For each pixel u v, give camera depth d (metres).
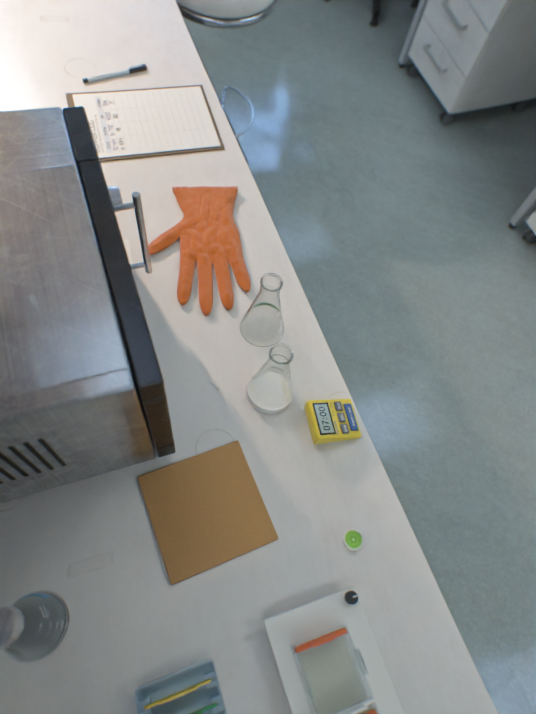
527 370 2.021
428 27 2.585
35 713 0.629
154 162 1.076
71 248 0.601
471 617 1.577
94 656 0.659
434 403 1.907
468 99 2.535
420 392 1.923
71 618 0.675
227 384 0.856
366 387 1.908
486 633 1.561
